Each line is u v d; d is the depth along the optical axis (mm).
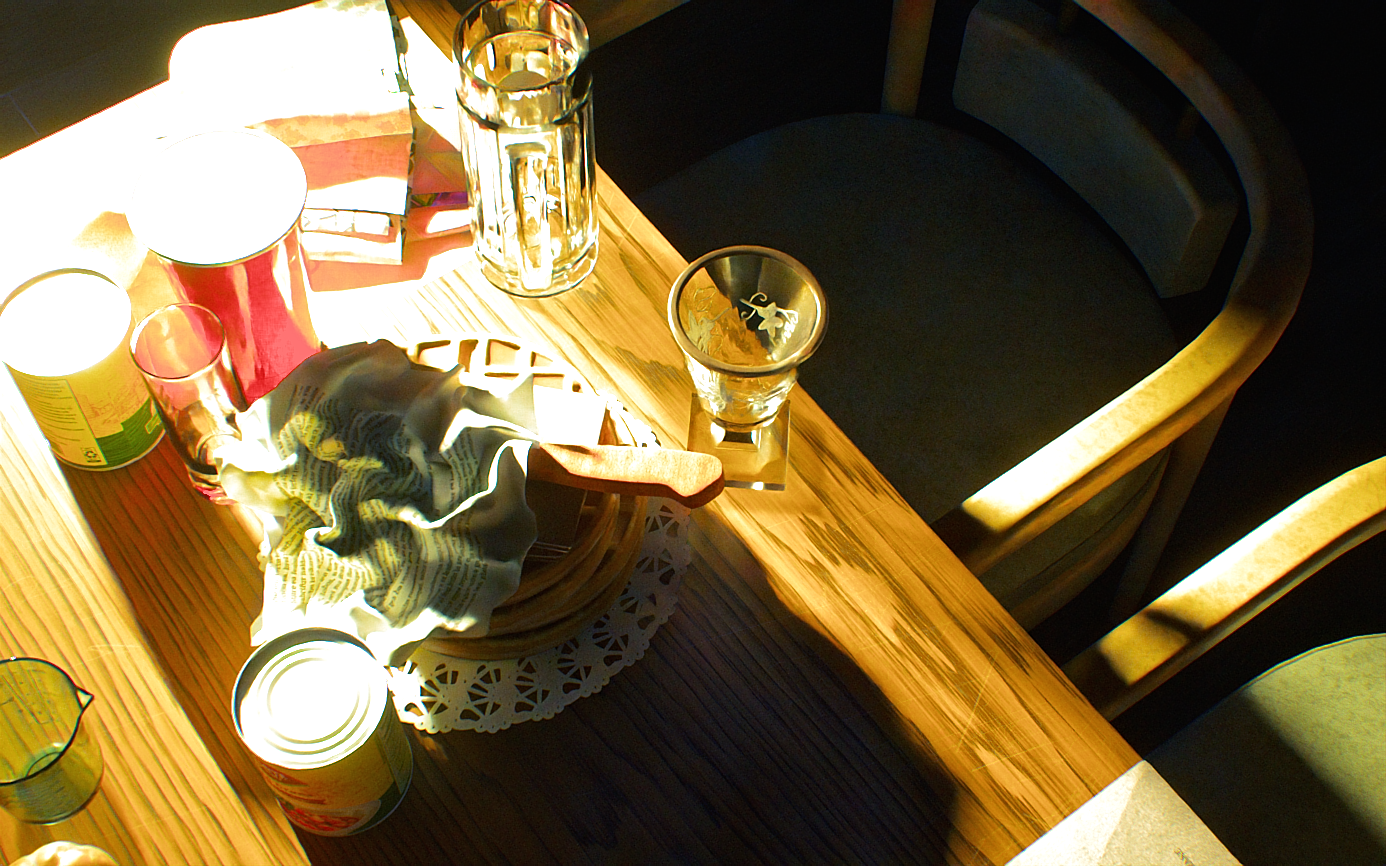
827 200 1601
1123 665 1115
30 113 2227
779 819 966
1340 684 1361
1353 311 2115
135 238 1106
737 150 1635
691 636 1023
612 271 1162
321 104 1161
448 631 919
